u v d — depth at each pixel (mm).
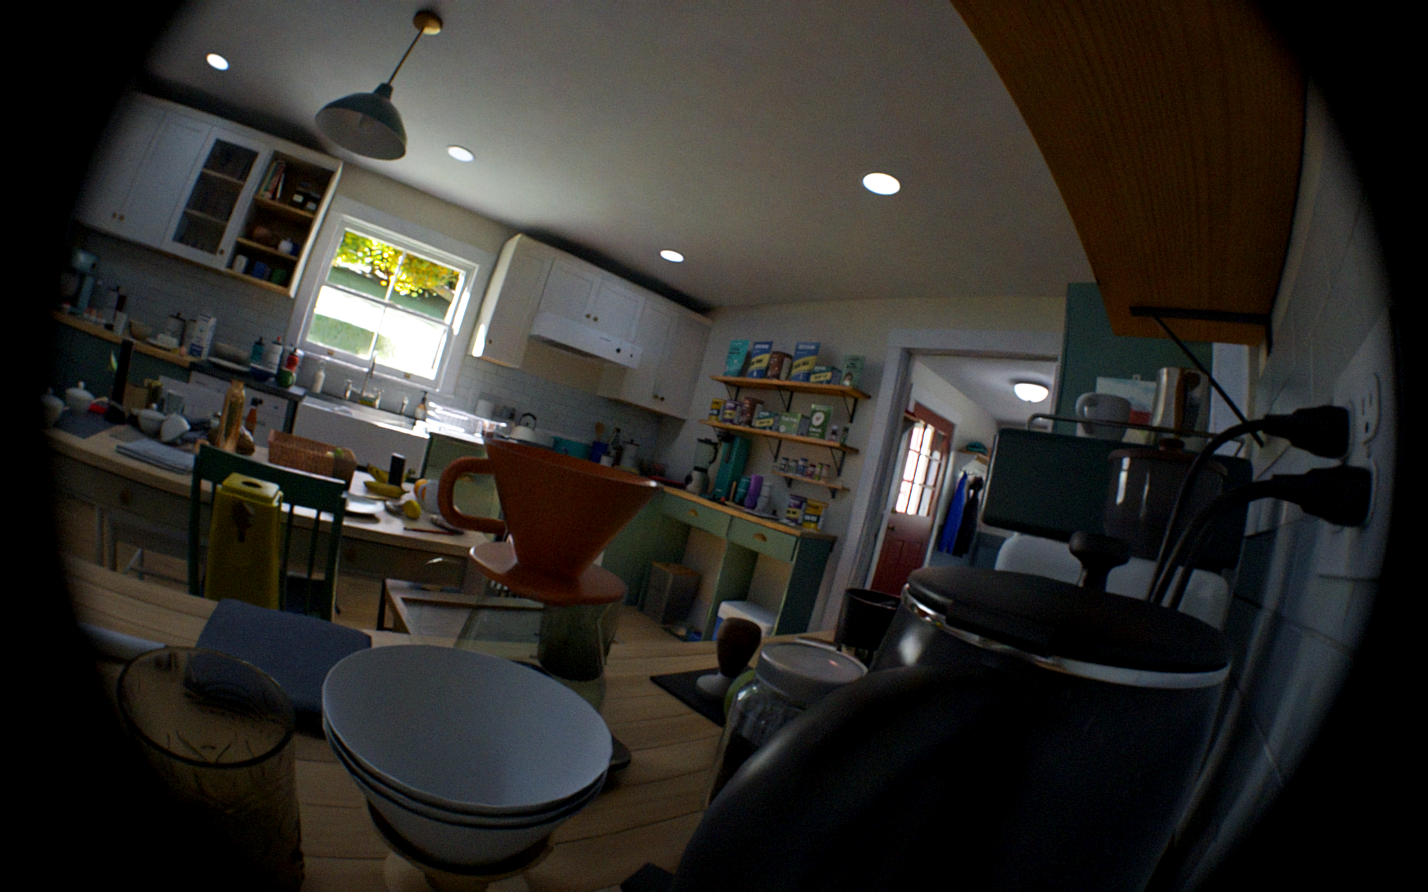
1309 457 213
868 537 2857
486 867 144
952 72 1204
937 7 990
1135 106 260
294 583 1187
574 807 165
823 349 3370
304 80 1641
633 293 3737
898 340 2953
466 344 3297
